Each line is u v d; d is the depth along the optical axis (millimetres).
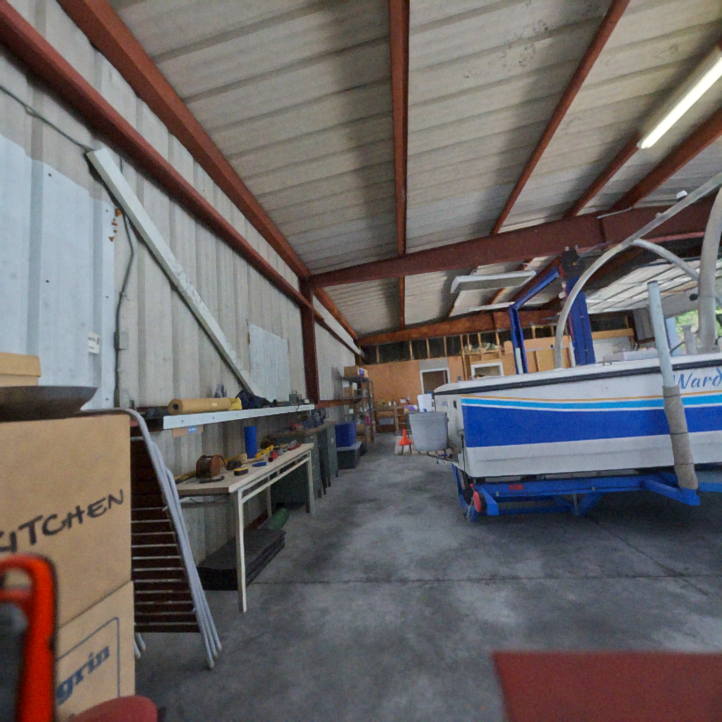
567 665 331
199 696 1307
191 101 2476
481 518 2870
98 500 1023
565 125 3377
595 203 5121
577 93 2775
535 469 2087
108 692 987
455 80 2673
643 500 2950
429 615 1668
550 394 2041
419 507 3294
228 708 1243
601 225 4979
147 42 2057
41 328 1445
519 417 2072
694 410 1912
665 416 1934
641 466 2005
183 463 2275
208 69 2272
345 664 1403
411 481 4327
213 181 3119
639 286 7075
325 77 2466
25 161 1476
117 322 1841
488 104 2963
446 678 1290
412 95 2744
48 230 1517
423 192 4089
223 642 1603
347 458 5494
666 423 1933
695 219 4840
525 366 8673
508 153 3652
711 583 1719
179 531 1329
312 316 5477
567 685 309
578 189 4683
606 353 10222
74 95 1648
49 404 968
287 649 1520
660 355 1856
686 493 1803
